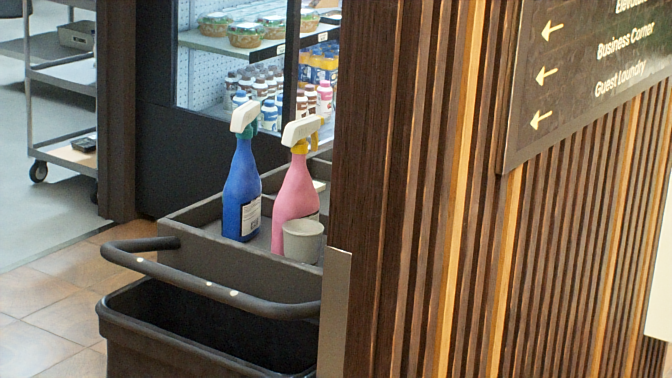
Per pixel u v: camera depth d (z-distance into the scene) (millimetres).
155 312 2273
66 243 4673
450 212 1819
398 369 1772
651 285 2970
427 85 1656
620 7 2192
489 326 2054
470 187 1851
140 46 4678
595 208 2407
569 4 1969
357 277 1727
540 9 1867
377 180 1663
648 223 2782
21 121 6088
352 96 1649
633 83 2370
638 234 2730
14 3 8196
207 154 4634
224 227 2303
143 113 4763
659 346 3181
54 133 5938
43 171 5264
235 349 2221
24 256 4536
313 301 2115
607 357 2782
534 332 2266
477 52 1744
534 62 1898
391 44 1593
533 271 2204
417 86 1606
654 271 2930
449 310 1885
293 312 1890
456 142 1781
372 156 1657
